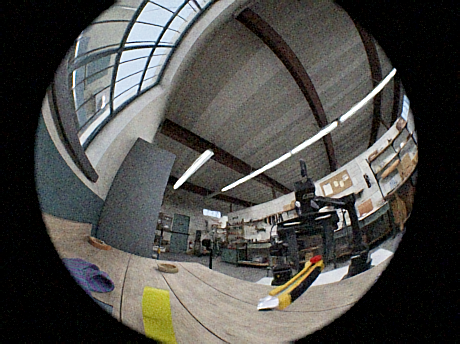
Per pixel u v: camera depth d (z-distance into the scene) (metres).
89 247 0.120
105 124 0.400
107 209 0.458
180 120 2.082
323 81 1.221
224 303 0.134
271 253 0.322
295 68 1.001
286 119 1.998
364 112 1.309
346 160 2.965
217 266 2.635
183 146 2.667
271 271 1.821
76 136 0.122
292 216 2.647
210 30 0.615
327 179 2.239
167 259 2.528
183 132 2.242
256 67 1.299
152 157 0.915
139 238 0.528
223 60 1.240
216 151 2.656
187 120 2.087
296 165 3.234
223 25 0.710
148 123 1.017
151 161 0.892
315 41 0.703
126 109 0.549
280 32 0.779
